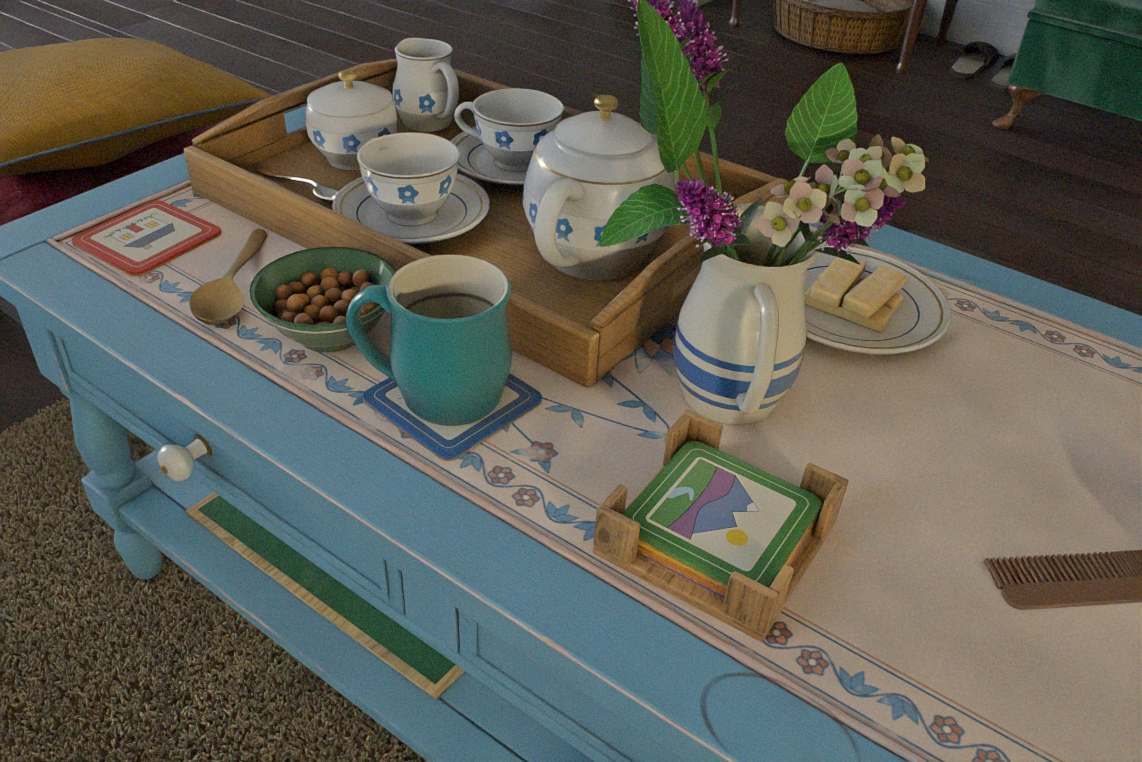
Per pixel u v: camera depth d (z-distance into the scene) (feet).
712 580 1.806
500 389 2.183
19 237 2.754
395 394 2.268
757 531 1.881
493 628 1.842
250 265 2.709
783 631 1.797
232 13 8.842
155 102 5.039
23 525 3.760
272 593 3.028
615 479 2.098
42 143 4.684
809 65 8.415
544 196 2.406
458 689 2.788
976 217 6.306
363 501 1.994
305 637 2.904
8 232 2.773
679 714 1.635
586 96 7.600
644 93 1.903
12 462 4.037
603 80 7.888
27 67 5.043
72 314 2.466
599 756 2.020
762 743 1.598
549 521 1.991
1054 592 1.882
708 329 2.109
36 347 2.907
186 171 3.118
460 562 1.878
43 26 8.411
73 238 2.759
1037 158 7.111
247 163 3.122
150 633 3.415
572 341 2.286
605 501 1.863
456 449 2.130
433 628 2.198
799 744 1.599
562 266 2.549
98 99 4.916
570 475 2.101
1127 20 6.602
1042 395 2.405
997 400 2.380
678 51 1.825
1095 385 2.449
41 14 8.663
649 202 1.974
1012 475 2.165
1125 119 7.842
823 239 1.954
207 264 2.703
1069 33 6.870
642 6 1.740
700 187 1.778
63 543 3.712
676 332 2.235
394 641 2.890
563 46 8.488
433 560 1.878
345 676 2.804
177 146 5.540
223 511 3.270
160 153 5.439
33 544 3.695
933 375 2.449
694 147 1.931
